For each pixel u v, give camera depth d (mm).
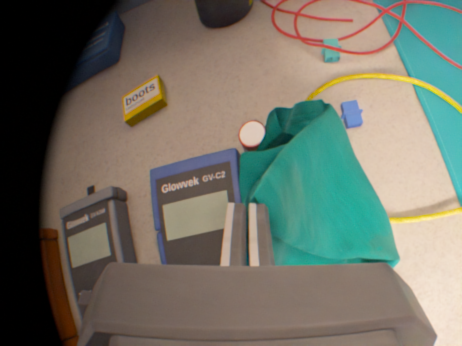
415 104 283
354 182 236
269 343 66
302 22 257
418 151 280
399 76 273
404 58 281
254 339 65
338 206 225
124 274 62
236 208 129
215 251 195
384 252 225
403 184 273
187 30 221
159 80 199
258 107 241
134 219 201
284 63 250
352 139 263
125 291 58
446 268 279
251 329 66
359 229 229
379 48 272
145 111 198
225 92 232
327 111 237
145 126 207
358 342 74
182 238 188
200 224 193
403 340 88
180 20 218
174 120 217
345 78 260
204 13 202
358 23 274
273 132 206
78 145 179
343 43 268
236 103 235
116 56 184
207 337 60
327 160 222
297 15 253
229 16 218
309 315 74
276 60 248
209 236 195
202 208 194
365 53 265
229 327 63
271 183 155
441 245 279
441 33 298
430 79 287
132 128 202
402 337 86
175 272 70
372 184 265
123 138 199
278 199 158
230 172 202
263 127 213
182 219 188
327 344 71
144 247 202
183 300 64
